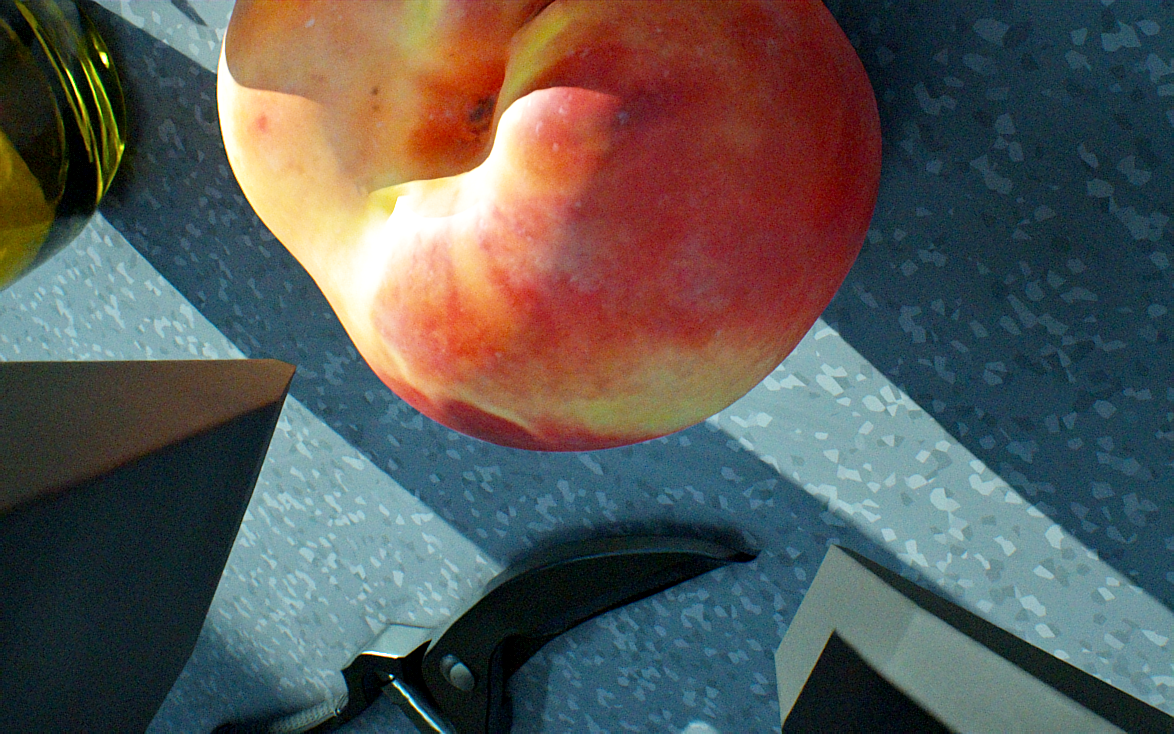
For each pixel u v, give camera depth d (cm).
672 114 15.4
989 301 21.9
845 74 17.2
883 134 21.8
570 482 28.7
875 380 23.7
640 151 15.4
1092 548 22.6
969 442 23.1
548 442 17.6
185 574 6.6
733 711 28.9
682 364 16.4
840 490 25.0
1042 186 20.7
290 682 38.3
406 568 33.0
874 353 23.5
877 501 24.7
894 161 21.9
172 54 30.2
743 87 15.8
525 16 16.9
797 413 24.8
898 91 21.4
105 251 34.6
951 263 22.0
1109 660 23.3
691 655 28.9
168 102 30.9
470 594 32.1
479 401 17.0
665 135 15.4
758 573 26.9
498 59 17.2
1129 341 20.9
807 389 24.5
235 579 37.6
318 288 30.6
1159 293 20.3
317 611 36.0
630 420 17.0
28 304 37.7
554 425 17.1
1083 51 19.6
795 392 24.7
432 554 32.2
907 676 7.5
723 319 16.3
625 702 30.7
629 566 27.3
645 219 15.6
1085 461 22.1
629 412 16.8
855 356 23.7
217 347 33.6
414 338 16.8
